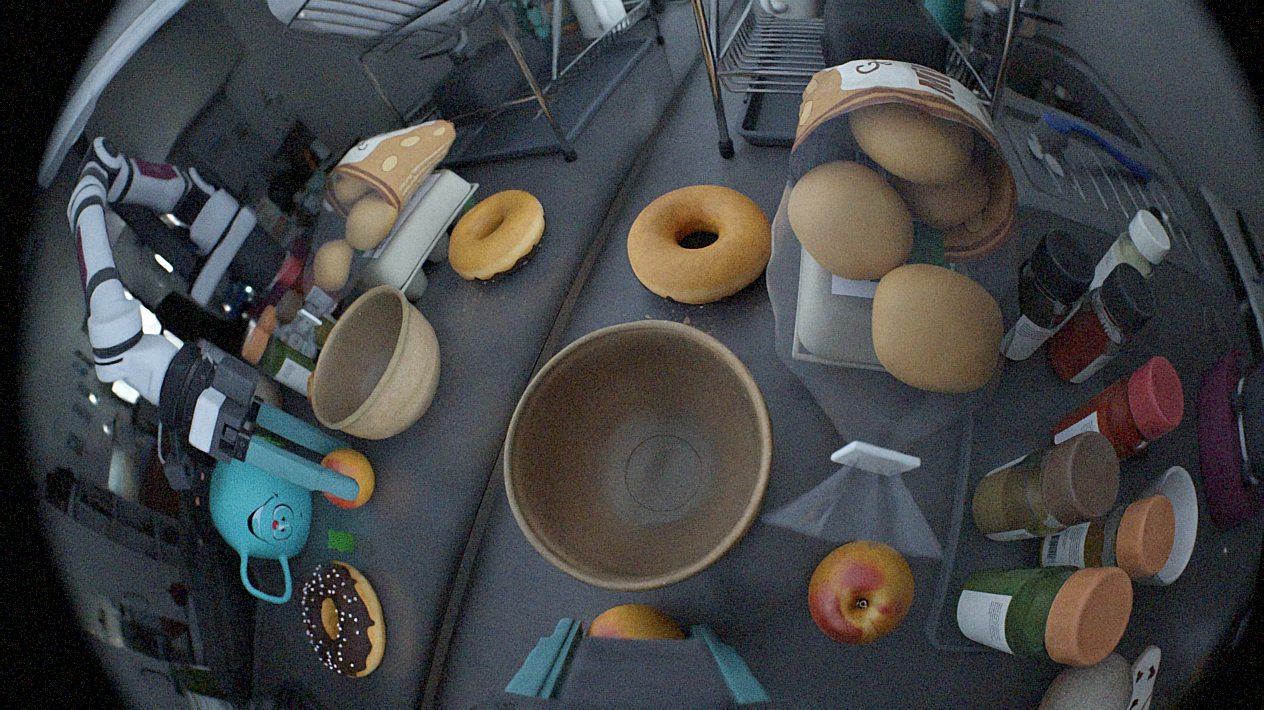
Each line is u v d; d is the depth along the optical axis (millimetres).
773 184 325
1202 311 130
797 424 228
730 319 273
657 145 393
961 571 160
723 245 250
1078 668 76
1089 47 346
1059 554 120
